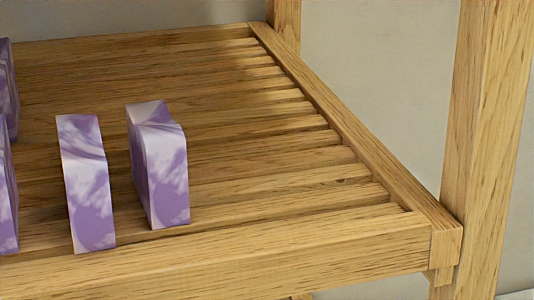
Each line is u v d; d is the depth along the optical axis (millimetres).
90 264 452
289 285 458
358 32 935
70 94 684
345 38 934
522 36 436
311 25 913
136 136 490
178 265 431
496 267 508
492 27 428
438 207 500
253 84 706
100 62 757
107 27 842
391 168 548
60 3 817
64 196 523
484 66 438
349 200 520
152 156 462
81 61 763
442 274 502
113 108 666
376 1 925
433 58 983
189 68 743
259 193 532
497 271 510
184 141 465
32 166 571
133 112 508
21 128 620
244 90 695
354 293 1113
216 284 442
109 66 747
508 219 1141
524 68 446
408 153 1035
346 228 466
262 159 573
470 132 462
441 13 958
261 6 884
